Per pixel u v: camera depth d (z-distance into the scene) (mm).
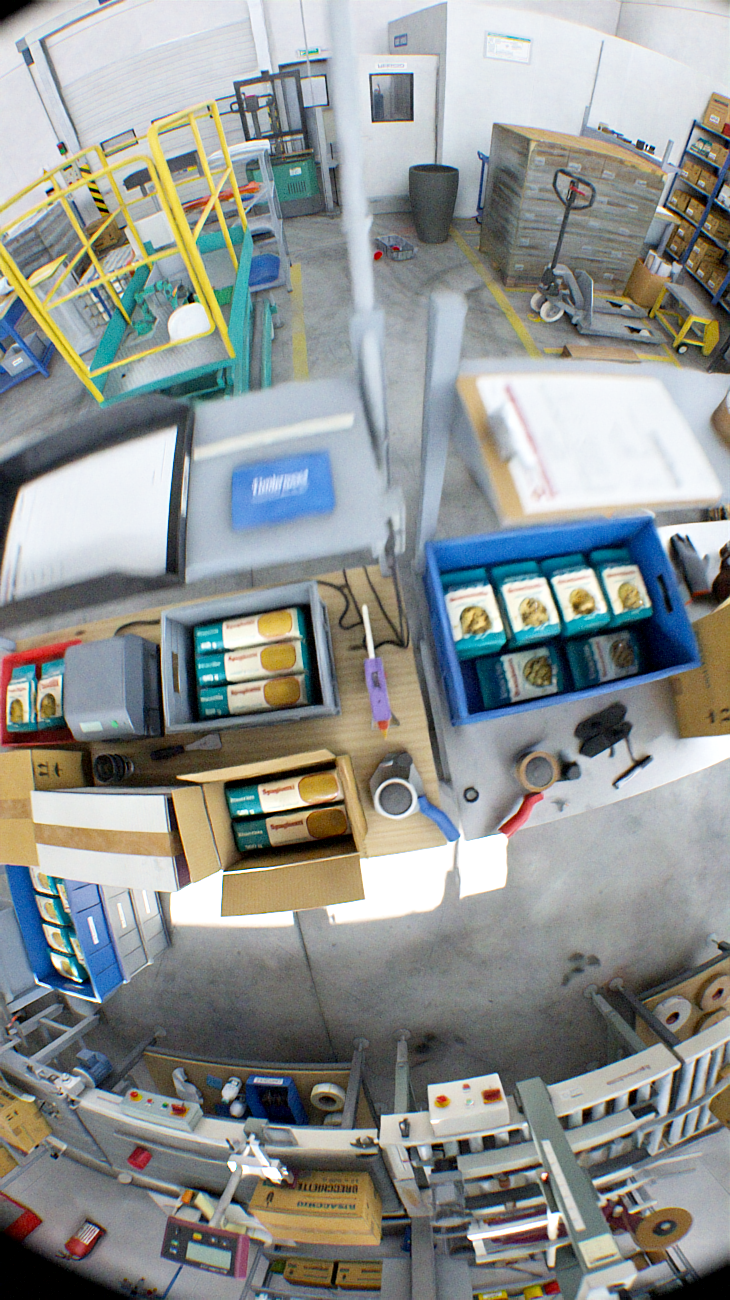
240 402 485
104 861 651
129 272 2118
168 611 929
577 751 983
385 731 876
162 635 913
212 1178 556
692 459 448
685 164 1984
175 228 894
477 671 1030
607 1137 565
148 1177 495
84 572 421
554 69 1286
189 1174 549
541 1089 805
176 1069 1127
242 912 654
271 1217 363
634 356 2329
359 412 471
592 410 467
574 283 2253
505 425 448
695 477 439
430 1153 665
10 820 709
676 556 1123
